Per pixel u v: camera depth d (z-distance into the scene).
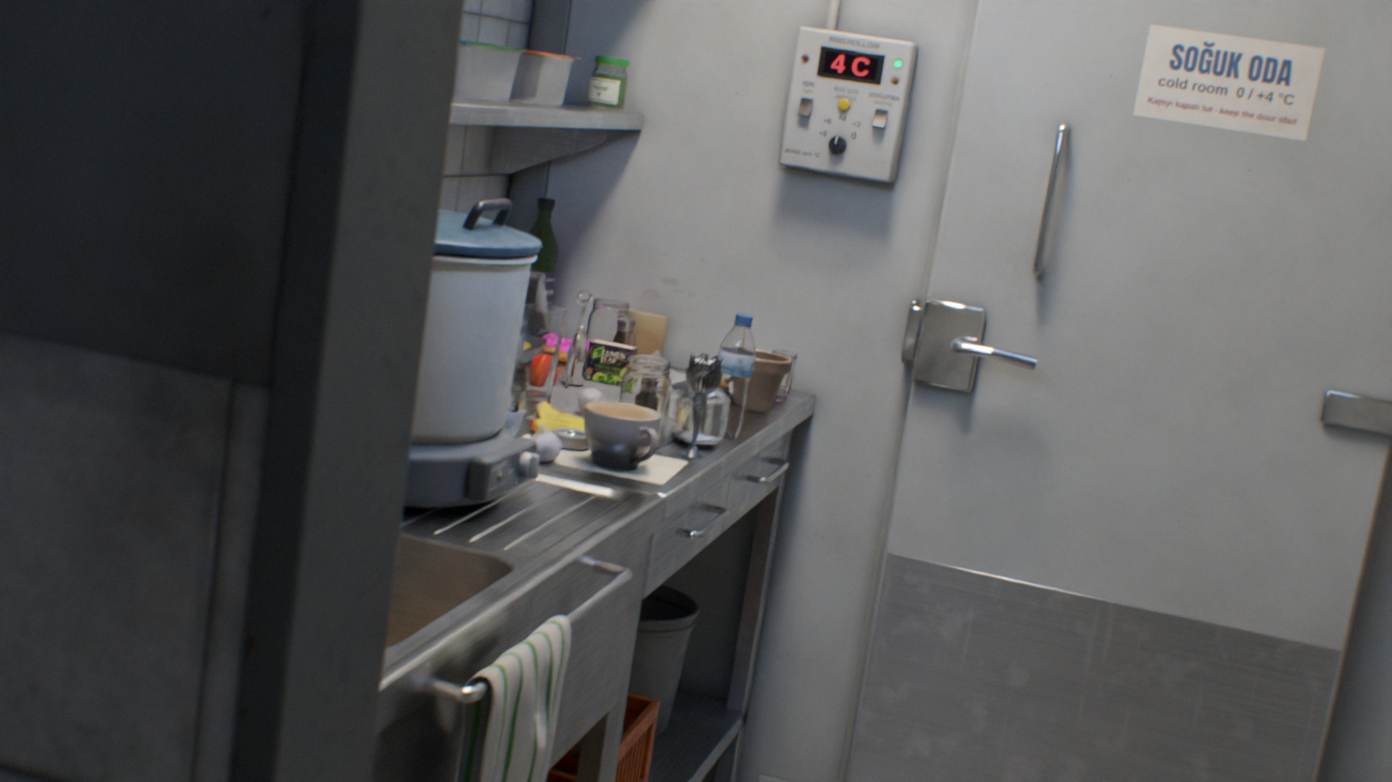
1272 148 3.079
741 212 3.429
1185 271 3.145
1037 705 3.319
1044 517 3.270
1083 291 3.197
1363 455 3.105
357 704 1.086
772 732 3.552
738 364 2.839
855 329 3.398
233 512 0.985
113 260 0.986
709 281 3.464
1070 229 3.189
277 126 0.949
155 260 0.979
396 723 1.633
